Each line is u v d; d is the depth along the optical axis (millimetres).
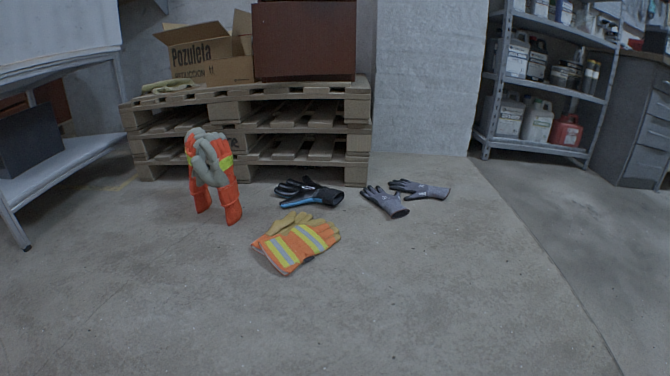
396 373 478
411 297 655
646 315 465
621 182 1219
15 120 773
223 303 630
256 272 732
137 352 473
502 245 817
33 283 575
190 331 547
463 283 686
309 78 1007
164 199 1079
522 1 1034
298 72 924
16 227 654
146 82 1734
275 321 593
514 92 1392
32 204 1022
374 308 629
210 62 977
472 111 1378
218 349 515
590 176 1348
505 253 781
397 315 608
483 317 581
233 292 664
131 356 461
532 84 1209
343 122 1126
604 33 1228
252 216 975
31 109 857
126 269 700
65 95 1745
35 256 685
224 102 1000
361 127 1035
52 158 1009
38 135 930
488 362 475
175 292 646
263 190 1147
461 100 1354
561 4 989
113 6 941
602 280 622
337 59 922
